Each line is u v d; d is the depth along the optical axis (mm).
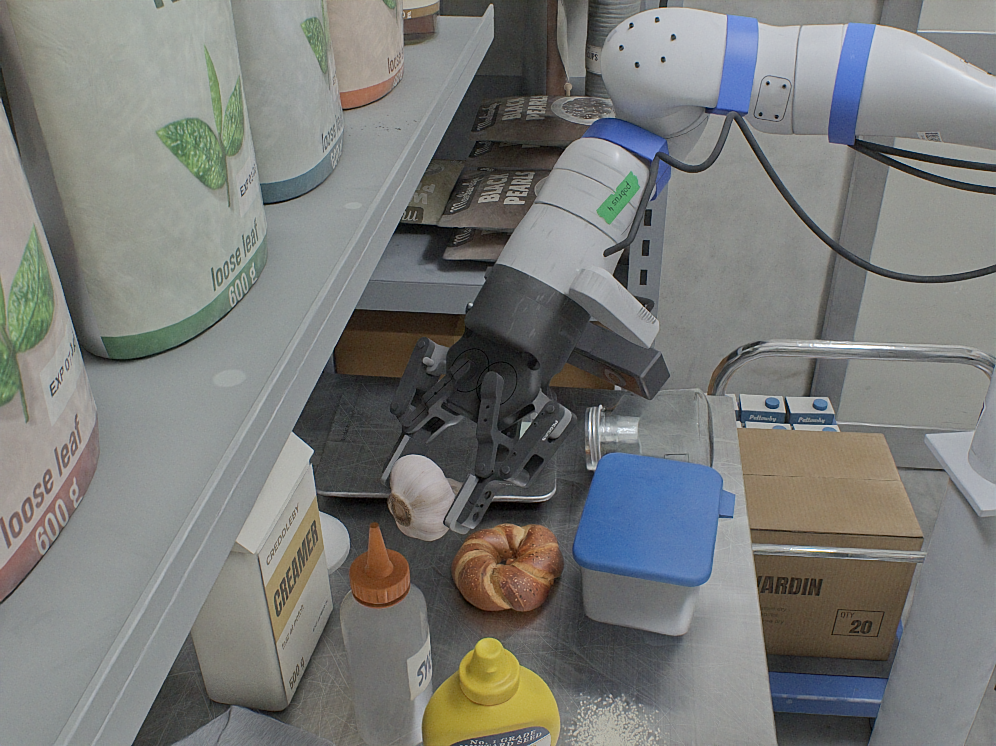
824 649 1719
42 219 413
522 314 633
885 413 2359
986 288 2154
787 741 1783
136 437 396
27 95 374
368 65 738
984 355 1285
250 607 755
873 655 1716
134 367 441
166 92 409
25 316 313
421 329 1305
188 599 333
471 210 1214
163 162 412
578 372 1296
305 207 591
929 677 1248
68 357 347
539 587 910
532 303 634
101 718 278
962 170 2021
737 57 625
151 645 307
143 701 304
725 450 1122
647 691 839
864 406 2356
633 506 909
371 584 710
